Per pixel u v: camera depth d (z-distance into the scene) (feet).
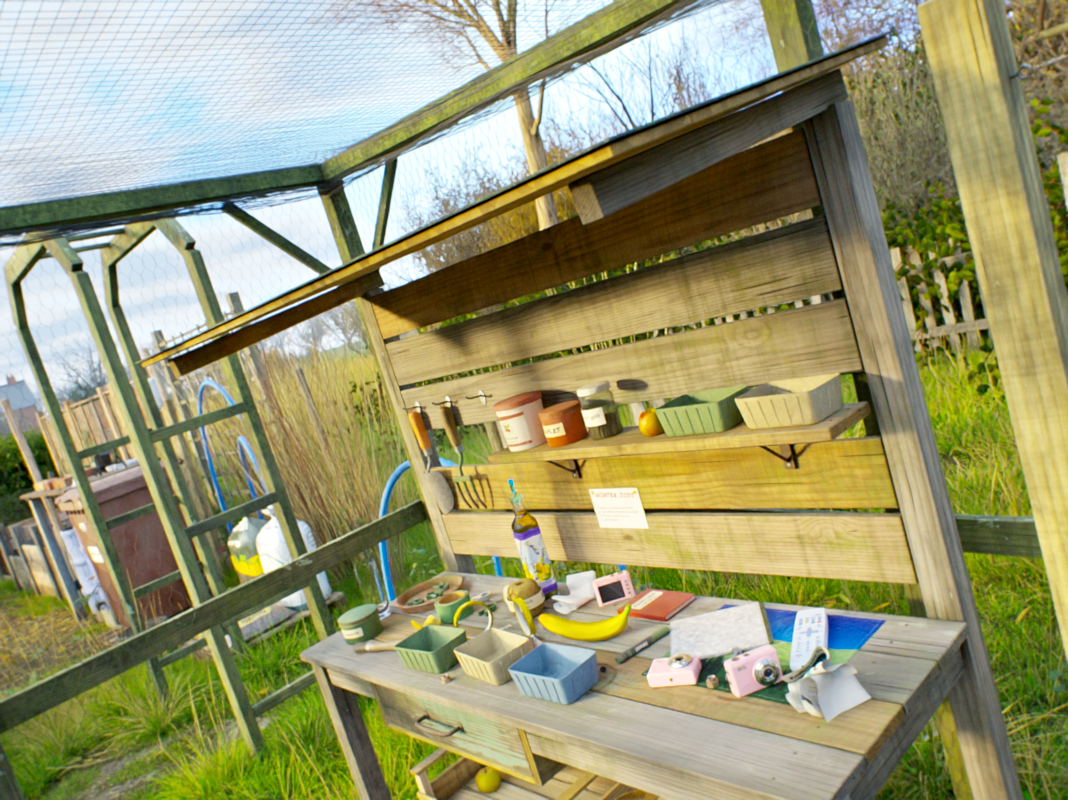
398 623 7.124
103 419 29.397
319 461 17.885
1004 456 13.481
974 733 4.644
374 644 6.598
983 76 3.305
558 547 6.814
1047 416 3.524
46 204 6.705
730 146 3.559
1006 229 3.415
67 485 20.278
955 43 3.339
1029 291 3.426
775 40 4.686
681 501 5.681
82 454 13.331
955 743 5.254
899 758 3.996
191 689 13.861
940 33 3.366
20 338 12.856
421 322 7.208
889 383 4.365
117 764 12.656
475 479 7.363
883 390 4.401
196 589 10.260
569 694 4.842
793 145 4.336
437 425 7.528
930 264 20.681
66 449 12.998
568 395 6.161
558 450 5.715
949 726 5.247
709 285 4.976
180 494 14.066
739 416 4.821
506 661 5.381
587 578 6.416
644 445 5.111
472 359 6.855
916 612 5.165
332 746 10.603
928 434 4.430
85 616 22.804
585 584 6.427
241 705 10.477
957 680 4.475
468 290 6.614
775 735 3.984
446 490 7.626
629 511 6.071
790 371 4.764
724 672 4.687
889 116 34.571
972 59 3.314
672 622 5.482
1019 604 9.328
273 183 8.000
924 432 4.401
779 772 3.710
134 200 7.150
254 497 19.986
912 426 4.349
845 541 4.854
